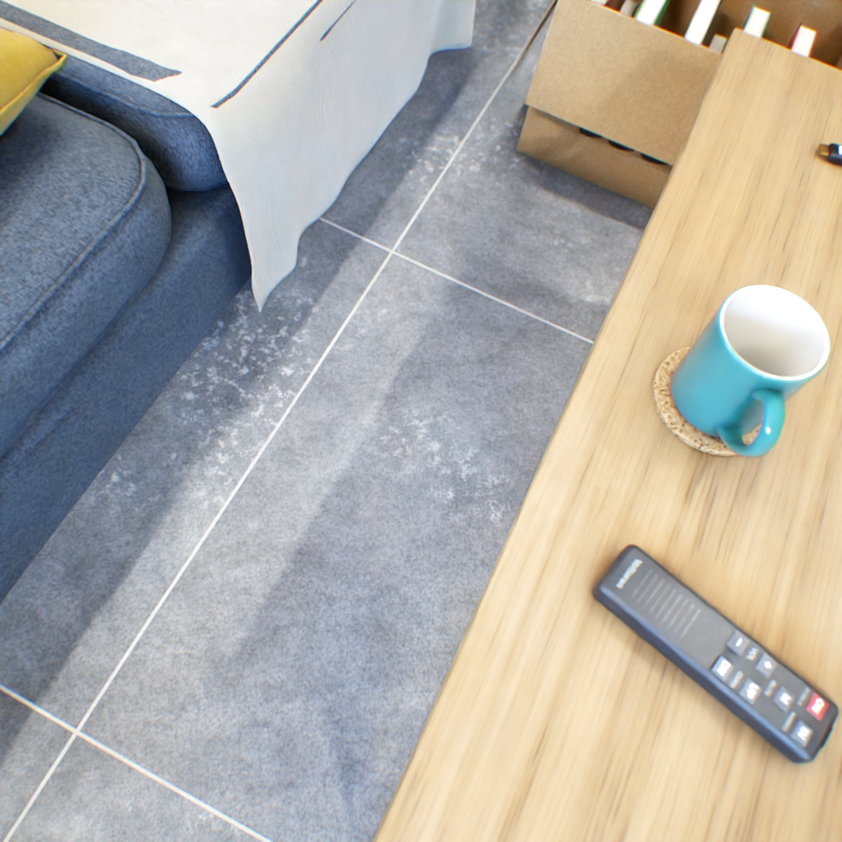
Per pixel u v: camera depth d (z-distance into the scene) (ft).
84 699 2.946
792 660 1.789
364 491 3.457
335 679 3.074
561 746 1.651
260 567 3.251
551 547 1.857
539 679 1.711
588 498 1.928
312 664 3.091
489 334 3.926
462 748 1.629
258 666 3.067
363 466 3.513
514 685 1.699
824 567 1.906
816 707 1.666
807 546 1.928
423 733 1.638
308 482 3.450
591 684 1.718
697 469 1.998
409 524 3.406
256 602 3.182
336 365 3.748
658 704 1.712
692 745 1.679
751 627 1.816
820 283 2.337
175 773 2.861
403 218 4.225
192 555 3.247
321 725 2.991
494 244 4.205
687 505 1.947
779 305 1.901
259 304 3.354
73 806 2.774
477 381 3.788
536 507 1.902
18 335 2.111
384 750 2.972
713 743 1.685
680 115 3.814
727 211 2.437
